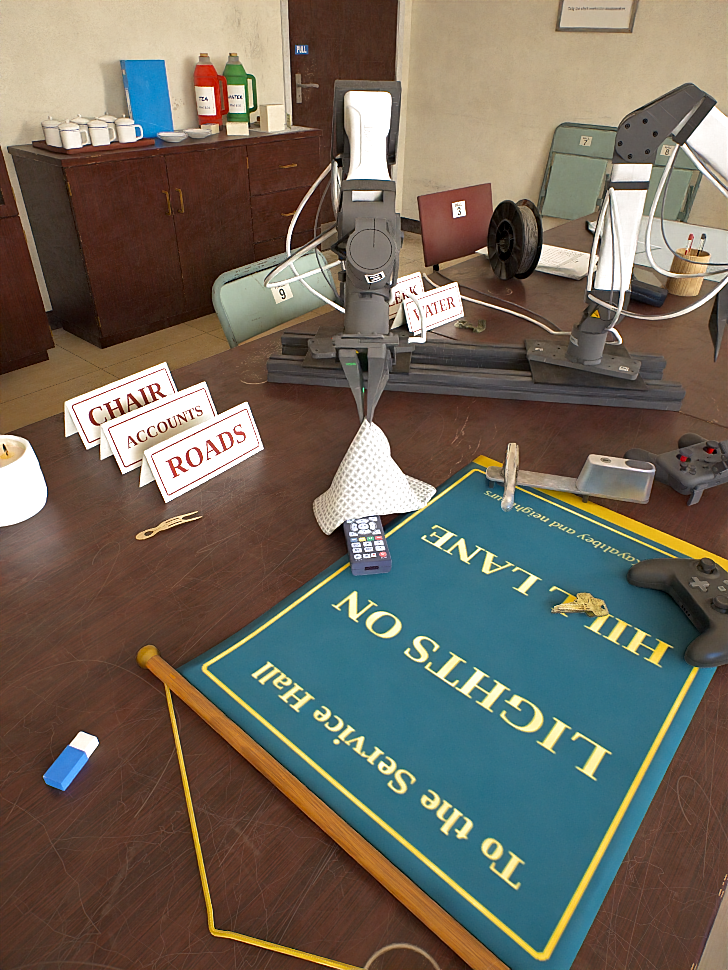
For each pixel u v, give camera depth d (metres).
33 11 2.734
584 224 2.290
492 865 0.513
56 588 0.761
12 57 2.740
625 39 3.621
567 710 0.637
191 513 0.880
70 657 0.679
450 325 1.472
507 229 1.697
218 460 0.960
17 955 0.461
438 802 0.556
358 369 0.800
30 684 0.650
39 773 0.573
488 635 0.714
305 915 0.486
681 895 0.502
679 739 0.613
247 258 3.513
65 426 1.022
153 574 0.784
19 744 0.596
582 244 2.069
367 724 0.618
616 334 1.189
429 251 2.319
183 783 0.560
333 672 0.668
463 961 0.464
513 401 1.173
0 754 0.587
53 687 0.648
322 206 4.426
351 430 1.076
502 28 4.019
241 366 1.271
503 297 1.636
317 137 3.555
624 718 0.631
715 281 1.778
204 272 3.337
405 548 0.832
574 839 0.534
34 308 2.830
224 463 0.968
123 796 0.558
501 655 0.692
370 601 0.753
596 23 3.673
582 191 4.026
